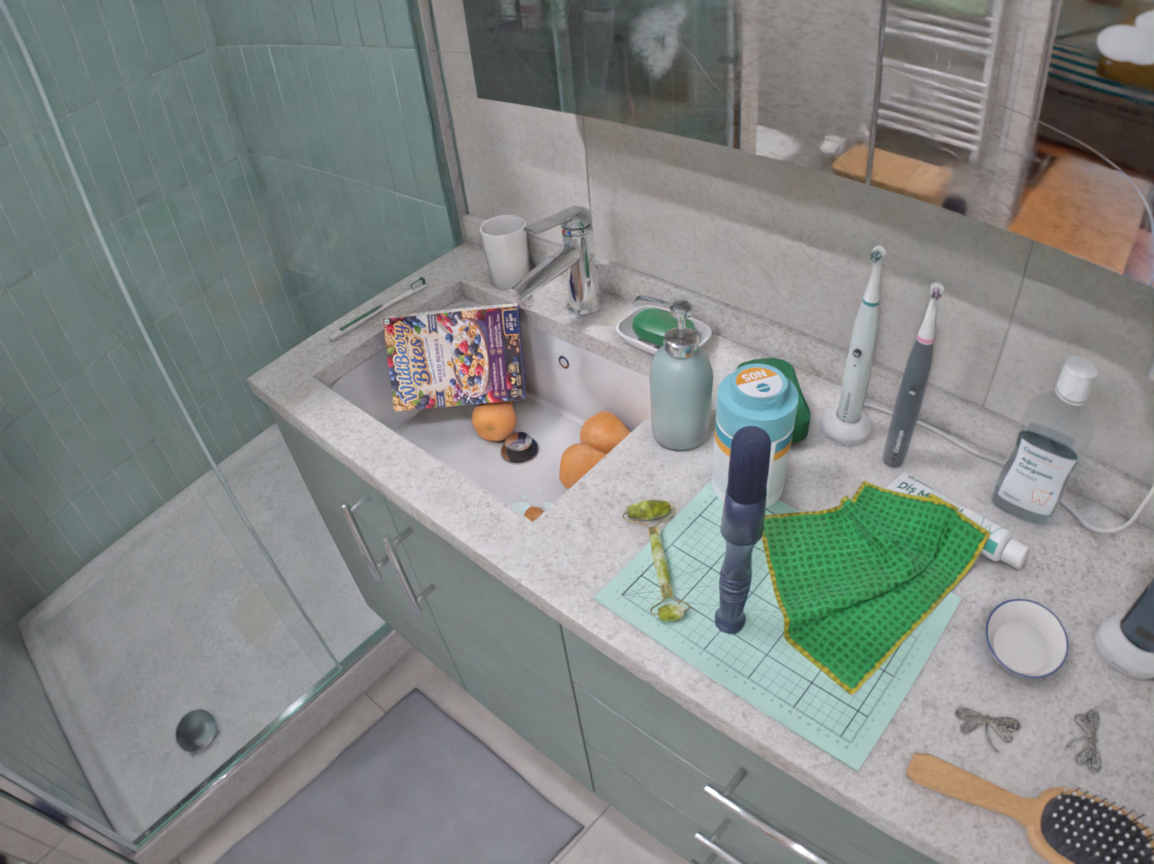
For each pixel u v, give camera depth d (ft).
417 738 4.890
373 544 3.687
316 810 4.498
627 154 3.103
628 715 2.624
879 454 2.688
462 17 3.224
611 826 4.334
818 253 2.745
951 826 1.652
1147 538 2.214
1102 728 1.755
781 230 2.802
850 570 2.291
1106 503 2.336
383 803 4.536
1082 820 1.531
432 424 3.888
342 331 3.617
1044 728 1.800
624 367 3.381
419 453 2.940
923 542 2.322
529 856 4.206
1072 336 2.165
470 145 3.769
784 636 2.153
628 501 2.650
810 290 2.876
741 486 1.741
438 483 2.807
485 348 3.515
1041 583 2.167
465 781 4.630
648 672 2.159
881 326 2.734
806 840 2.251
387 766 4.740
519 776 4.628
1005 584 2.190
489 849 4.261
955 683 1.967
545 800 4.487
